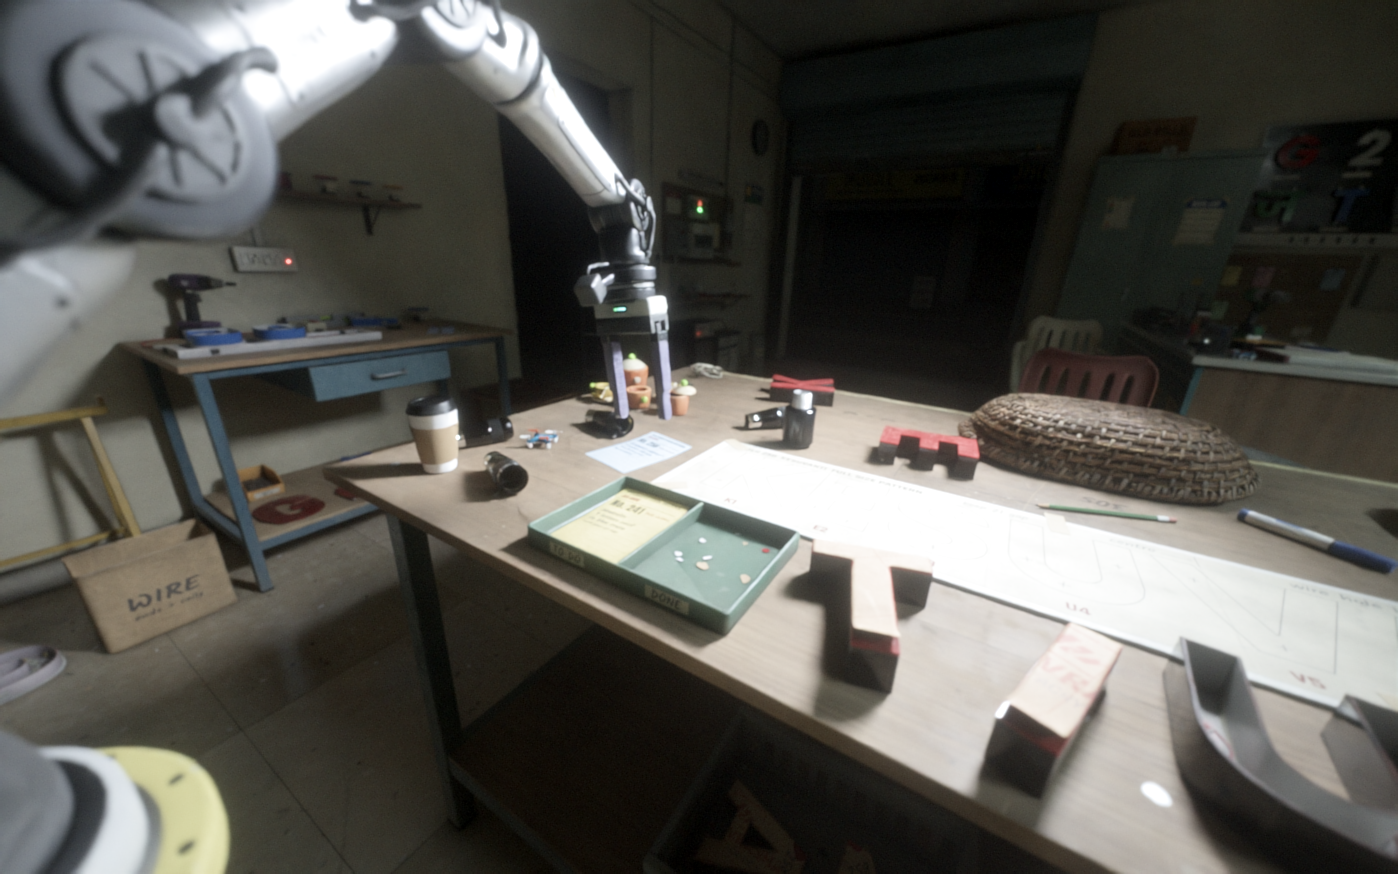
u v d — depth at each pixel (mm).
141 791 220
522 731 986
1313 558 599
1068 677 354
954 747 344
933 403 4349
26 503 1568
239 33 204
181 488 1867
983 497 725
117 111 161
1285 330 3741
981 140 4338
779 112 5139
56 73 150
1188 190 3475
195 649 1423
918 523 633
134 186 164
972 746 345
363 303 2255
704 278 4598
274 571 1774
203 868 197
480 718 1024
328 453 2262
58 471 1609
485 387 2695
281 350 1621
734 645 427
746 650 422
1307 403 1652
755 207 5114
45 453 1579
